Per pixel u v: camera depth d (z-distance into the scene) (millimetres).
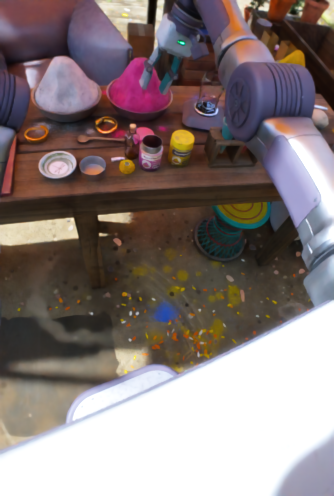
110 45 1188
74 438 98
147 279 1456
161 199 818
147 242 1553
